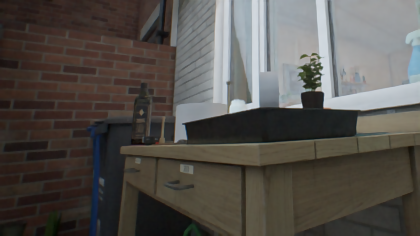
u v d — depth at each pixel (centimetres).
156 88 259.4
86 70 226.6
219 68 199.6
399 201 81.1
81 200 208.7
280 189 41.9
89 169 215.2
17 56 201.8
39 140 200.7
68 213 202.7
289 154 41.8
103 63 235.2
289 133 45.2
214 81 195.0
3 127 190.3
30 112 200.2
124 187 121.1
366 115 93.3
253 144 39.7
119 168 138.9
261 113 42.5
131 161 112.8
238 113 46.6
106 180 137.3
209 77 202.6
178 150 64.5
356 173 56.5
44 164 199.5
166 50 272.2
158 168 81.0
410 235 69.1
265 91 55.7
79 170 211.2
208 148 51.4
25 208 189.5
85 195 210.7
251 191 42.3
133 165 108.9
